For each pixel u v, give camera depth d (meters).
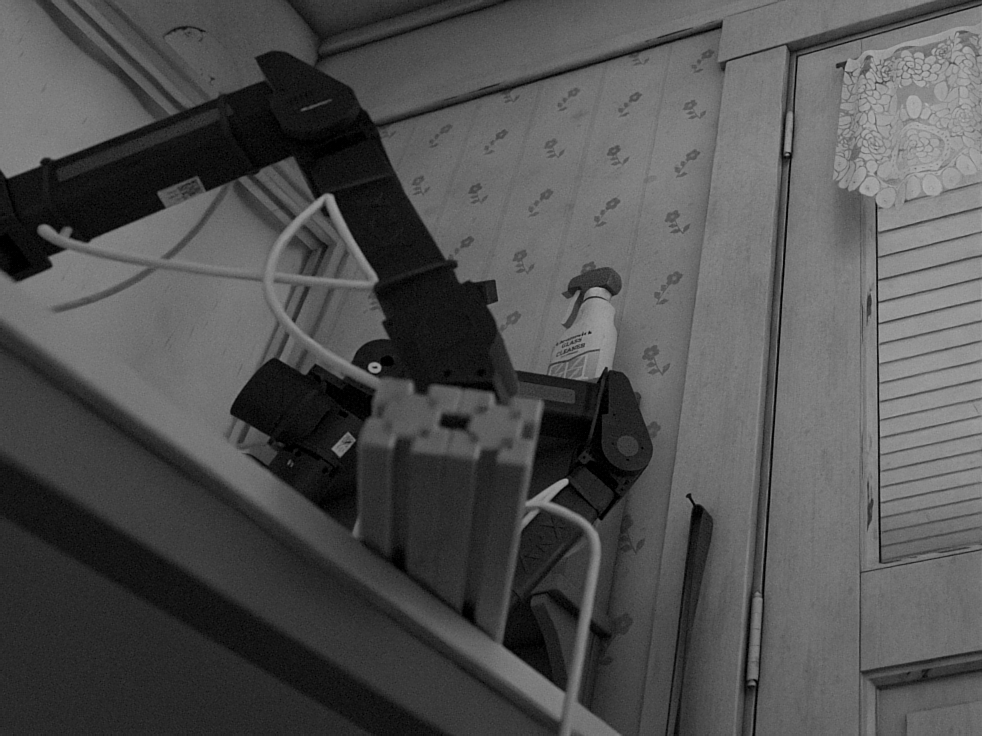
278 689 0.728
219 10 2.380
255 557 0.591
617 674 1.362
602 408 1.306
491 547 0.659
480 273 1.940
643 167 1.998
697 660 1.321
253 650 0.608
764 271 1.710
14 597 0.643
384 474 0.607
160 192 0.924
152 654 0.692
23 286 1.250
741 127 1.958
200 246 1.475
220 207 1.521
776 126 1.931
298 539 0.611
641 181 1.974
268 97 0.932
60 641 0.678
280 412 1.131
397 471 0.619
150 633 0.675
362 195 0.877
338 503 1.669
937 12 2.040
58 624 0.665
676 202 1.908
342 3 2.598
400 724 0.673
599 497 1.236
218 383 1.446
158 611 0.658
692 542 1.431
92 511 0.518
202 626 0.589
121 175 0.900
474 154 2.184
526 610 1.348
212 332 1.465
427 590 0.689
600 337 1.617
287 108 0.923
